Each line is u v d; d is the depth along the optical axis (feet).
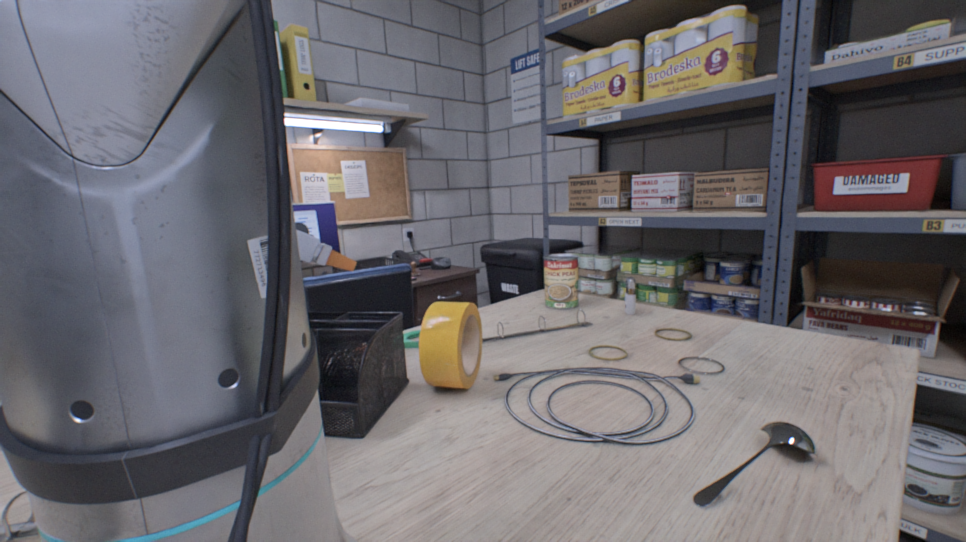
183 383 0.541
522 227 9.732
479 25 9.601
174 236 0.518
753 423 1.421
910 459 4.204
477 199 10.116
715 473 1.186
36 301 0.478
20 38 0.407
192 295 0.537
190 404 0.549
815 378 1.716
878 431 1.341
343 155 7.693
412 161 8.764
